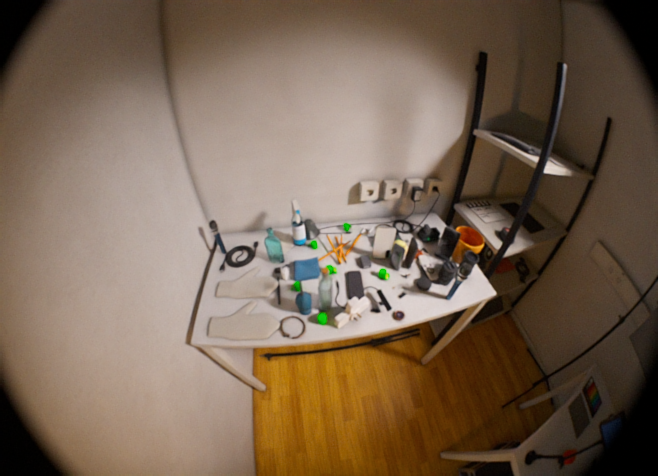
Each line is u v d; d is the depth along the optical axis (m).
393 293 0.751
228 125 0.744
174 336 0.566
